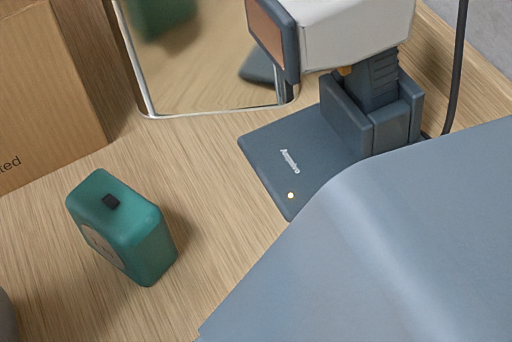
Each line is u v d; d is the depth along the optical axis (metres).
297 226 0.268
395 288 0.229
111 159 0.548
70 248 0.494
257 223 0.489
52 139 0.522
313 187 0.489
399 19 0.400
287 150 0.515
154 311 0.451
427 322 0.218
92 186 0.445
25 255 0.494
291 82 0.397
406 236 0.237
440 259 0.229
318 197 0.263
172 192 0.518
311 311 0.254
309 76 0.584
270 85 0.542
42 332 0.450
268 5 0.375
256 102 0.558
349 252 0.246
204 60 0.519
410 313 0.223
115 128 0.571
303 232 0.265
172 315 0.448
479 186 0.257
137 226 0.420
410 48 0.570
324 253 0.255
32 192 0.535
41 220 0.515
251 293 0.280
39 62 0.466
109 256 0.453
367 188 0.253
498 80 0.473
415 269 0.229
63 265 0.485
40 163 0.533
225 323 0.288
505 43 0.478
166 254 0.454
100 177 0.450
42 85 0.482
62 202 0.524
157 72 0.529
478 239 0.237
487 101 0.489
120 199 0.435
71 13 0.692
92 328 0.448
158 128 0.565
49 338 0.446
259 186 0.511
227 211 0.500
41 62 0.467
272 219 0.490
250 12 0.411
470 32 0.516
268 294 0.272
